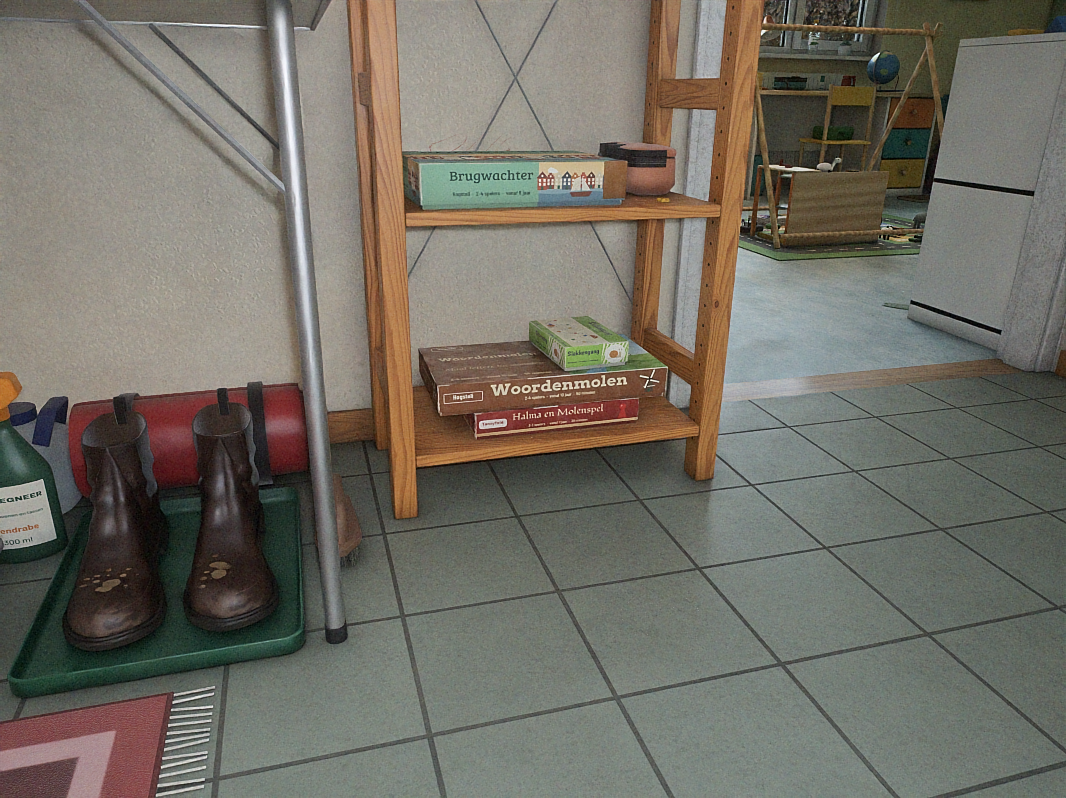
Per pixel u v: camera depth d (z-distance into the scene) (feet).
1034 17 18.803
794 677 2.882
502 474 4.375
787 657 2.984
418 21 4.081
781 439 4.871
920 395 5.623
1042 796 2.405
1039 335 6.042
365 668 2.895
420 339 4.681
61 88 3.752
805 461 4.583
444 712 2.696
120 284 4.121
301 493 4.138
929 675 2.902
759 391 5.654
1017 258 6.364
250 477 3.497
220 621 2.977
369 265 4.251
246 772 2.448
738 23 3.519
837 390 5.695
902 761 2.524
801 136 17.579
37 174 3.846
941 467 4.534
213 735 2.586
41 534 3.491
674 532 3.822
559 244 4.716
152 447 3.837
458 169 3.464
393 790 2.393
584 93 4.447
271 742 2.562
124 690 2.773
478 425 3.961
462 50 4.189
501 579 3.434
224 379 4.442
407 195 3.883
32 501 3.429
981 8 18.332
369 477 4.319
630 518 3.942
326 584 2.931
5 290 3.982
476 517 3.930
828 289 8.660
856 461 4.593
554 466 4.477
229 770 2.454
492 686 2.817
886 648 3.040
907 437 4.926
